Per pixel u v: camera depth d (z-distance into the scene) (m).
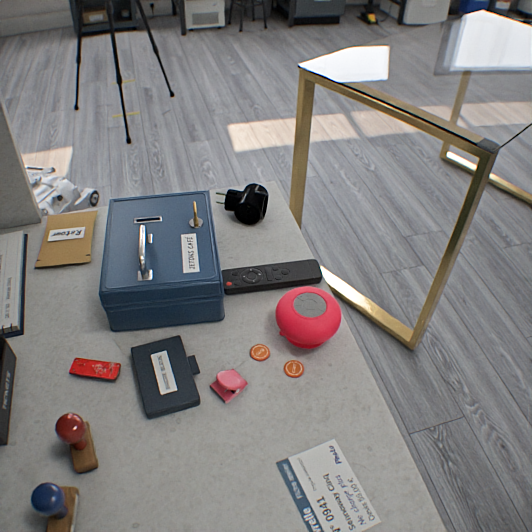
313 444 0.525
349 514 0.468
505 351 1.513
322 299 0.609
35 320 0.643
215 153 2.346
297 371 0.591
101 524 0.454
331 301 0.610
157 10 4.049
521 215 2.048
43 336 0.623
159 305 0.606
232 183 2.162
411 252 1.853
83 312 0.655
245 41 3.555
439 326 1.589
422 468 1.234
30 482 0.481
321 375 0.590
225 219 0.805
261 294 0.686
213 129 2.522
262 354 0.609
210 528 0.456
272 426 0.540
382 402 0.563
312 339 0.584
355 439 0.529
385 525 0.459
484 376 1.444
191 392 0.552
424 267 1.794
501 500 1.160
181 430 0.534
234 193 0.789
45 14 3.796
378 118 2.660
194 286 0.592
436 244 1.890
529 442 1.277
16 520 0.450
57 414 0.542
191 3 3.553
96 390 0.568
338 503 0.476
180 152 2.350
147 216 0.685
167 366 0.577
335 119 2.632
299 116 1.382
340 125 2.583
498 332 1.570
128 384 0.576
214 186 2.143
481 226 1.981
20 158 0.709
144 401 0.542
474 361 1.485
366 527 0.458
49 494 0.409
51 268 0.716
